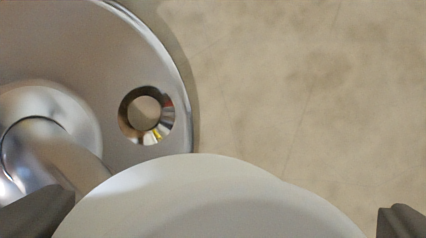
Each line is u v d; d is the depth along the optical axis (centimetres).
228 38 17.7
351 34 18.4
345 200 18.7
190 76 17.6
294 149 18.3
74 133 16.7
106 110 17.0
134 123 17.5
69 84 16.7
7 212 8.9
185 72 17.6
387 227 9.6
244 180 7.5
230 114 17.9
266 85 18.0
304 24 18.1
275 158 18.2
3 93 16.5
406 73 18.7
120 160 17.1
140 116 17.5
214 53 17.7
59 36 16.6
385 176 18.9
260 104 18.0
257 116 18.1
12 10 16.4
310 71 18.2
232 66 17.8
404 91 18.8
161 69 17.2
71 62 16.7
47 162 13.2
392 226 9.3
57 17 16.6
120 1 17.2
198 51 17.6
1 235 8.1
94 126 16.9
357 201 18.8
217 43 17.7
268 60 18.0
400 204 10.1
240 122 18.0
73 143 14.0
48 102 16.6
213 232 7.4
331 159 18.5
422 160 19.0
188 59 17.6
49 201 9.5
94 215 7.9
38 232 8.5
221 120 17.9
